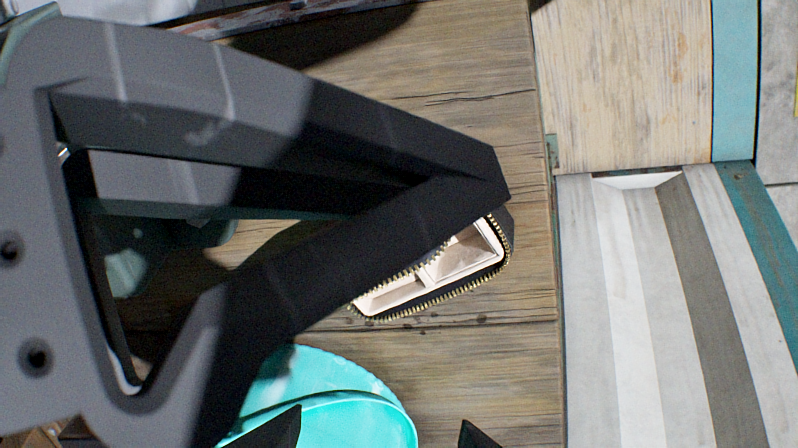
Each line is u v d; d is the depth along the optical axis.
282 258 0.081
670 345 0.946
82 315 0.063
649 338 0.968
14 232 0.061
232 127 0.082
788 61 1.118
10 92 0.064
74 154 0.112
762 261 0.999
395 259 0.090
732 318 0.916
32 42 0.066
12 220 0.061
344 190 0.125
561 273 1.102
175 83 0.074
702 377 0.876
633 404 0.847
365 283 0.084
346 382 0.438
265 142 0.087
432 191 0.101
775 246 1.021
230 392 0.068
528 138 0.338
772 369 0.810
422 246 0.094
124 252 0.345
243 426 0.378
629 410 0.836
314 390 0.420
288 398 0.408
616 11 1.142
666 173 1.288
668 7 1.116
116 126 0.079
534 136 0.336
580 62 1.214
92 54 0.070
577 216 1.227
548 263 0.381
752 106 1.189
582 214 1.229
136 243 0.357
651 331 0.981
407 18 0.311
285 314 0.074
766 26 1.090
